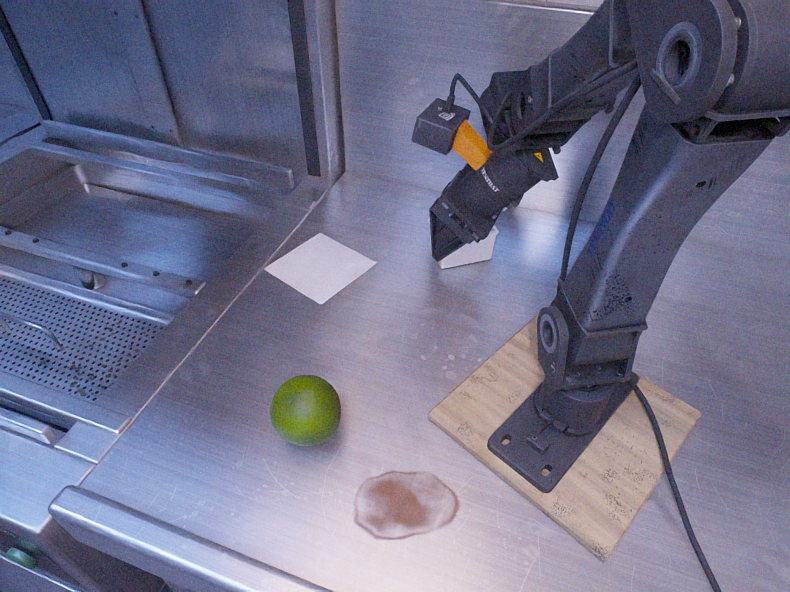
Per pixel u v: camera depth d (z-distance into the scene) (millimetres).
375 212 852
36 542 507
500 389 582
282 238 805
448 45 740
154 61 860
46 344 796
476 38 721
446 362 625
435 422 556
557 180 816
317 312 683
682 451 542
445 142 594
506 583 448
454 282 729
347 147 908
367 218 839
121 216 1030
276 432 553
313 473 519
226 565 435
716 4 252
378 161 905
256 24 769
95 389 737
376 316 679
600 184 796
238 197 898
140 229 1000
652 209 348
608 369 505
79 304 860
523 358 615
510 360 613
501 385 586
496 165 596
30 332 814
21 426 535
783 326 675
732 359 633
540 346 510
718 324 676
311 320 673
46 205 1052
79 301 865
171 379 601
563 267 467
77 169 1094
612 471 512
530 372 600
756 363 629
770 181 712
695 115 277
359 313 683
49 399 579
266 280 728
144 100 920
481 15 700
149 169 942
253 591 422
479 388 583
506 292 716
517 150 576
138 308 841
